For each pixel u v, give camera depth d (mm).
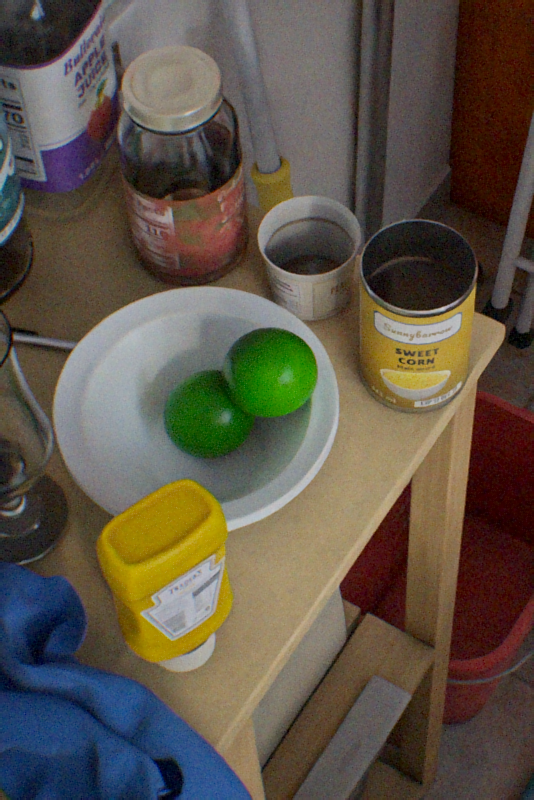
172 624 904
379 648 1475
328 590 1001
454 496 1273
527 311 2123
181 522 857
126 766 878
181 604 893
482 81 2110
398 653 1473
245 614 986
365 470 1049
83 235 1152
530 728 1878
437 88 2100
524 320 2135
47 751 893
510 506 1978
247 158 1668
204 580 894
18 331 1097
